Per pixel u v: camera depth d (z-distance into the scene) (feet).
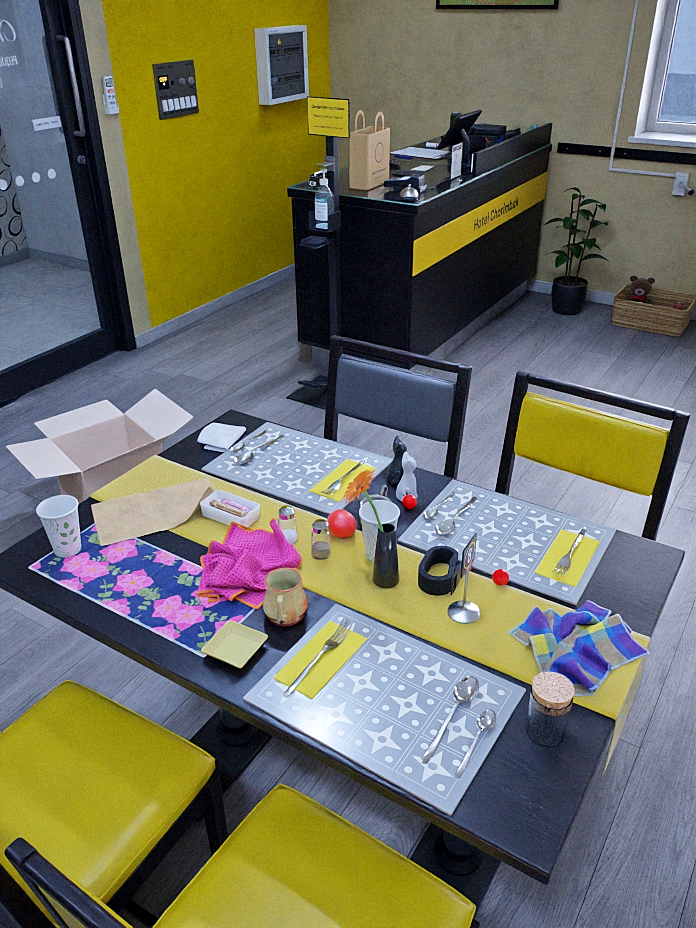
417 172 12.834
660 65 14.322
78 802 4.735
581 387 6.500
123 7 12.205
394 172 13.044
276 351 14.201
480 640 4.526
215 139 14.684
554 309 15.637
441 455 11.025
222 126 14.747
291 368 13.569
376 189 12.000
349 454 6.300
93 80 12.102
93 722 5.231
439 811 3.606
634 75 13.967
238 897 4.222
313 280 12.683
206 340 14.677
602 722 4.025
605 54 14.065
